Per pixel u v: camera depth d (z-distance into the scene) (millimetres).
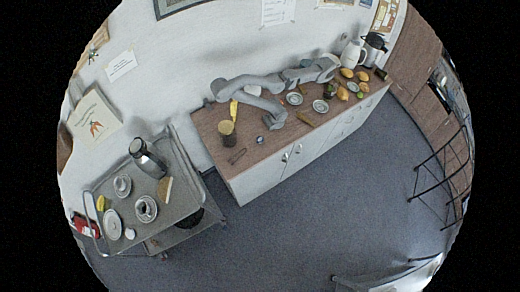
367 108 1483
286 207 1687
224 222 1524
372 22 1140
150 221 758
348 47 1115
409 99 2095
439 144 1817
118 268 1187
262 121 1010
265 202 1699
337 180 1816
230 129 822
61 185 439
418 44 1343
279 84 712
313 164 1879
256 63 1012
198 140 1296
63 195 480
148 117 838
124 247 668
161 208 811
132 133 832
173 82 780
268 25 801
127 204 794
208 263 1420
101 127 585
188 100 942
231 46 809
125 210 777
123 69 521
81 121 440
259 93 1032
